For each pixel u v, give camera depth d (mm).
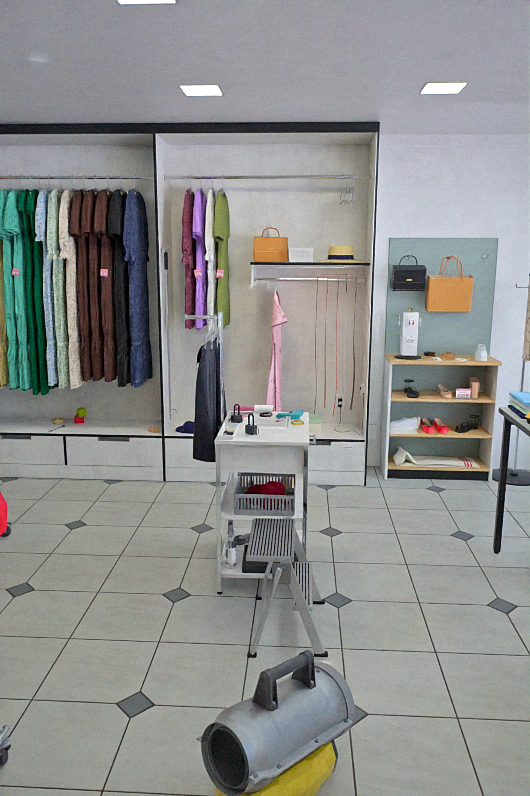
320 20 2420
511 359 4938
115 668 2618
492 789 2031
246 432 3135
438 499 4466
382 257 4835
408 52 2792
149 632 2870
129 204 4428
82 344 4640
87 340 4660
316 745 1890
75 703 2412
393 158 4685
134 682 2533
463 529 3975
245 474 3428
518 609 3072
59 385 4700
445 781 2061
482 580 3348
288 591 3227
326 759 2007
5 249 4582
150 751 2180
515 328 4888
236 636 2843
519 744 2220
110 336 4649
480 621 2970
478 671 2610
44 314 4681
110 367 4663
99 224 4398
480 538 3849
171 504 4353
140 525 4010
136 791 2017
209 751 1855
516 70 3052
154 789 2025
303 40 2645
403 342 4711
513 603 3126
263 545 2745
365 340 4641
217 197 4381
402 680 2553
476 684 2531
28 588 3244
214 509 4270
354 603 3119
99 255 4621
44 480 4806
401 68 3029
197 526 4000
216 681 2541
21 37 2625
